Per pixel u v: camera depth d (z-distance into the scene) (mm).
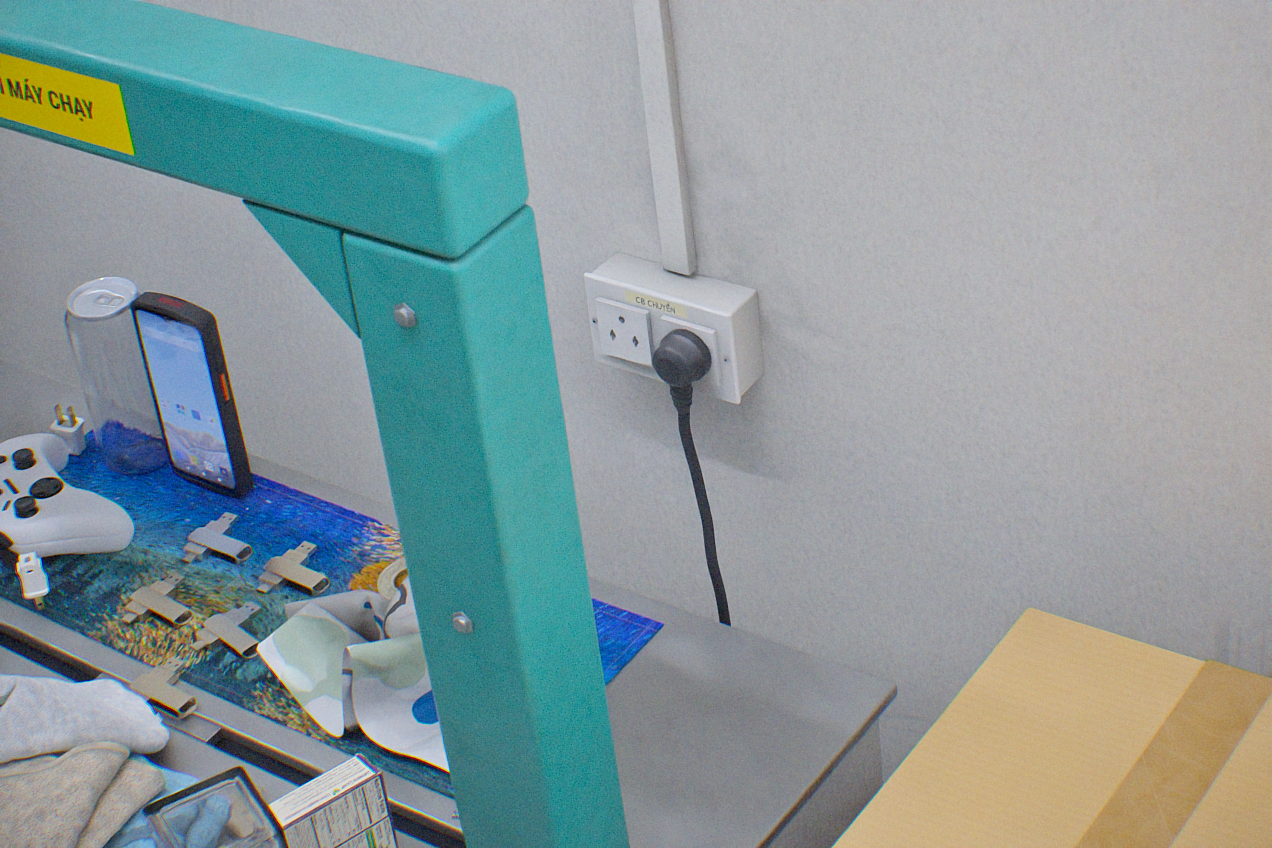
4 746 1642
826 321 1725
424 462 1395
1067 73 1513
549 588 1442
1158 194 1519
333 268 1359
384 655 1689
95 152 1428
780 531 1855
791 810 1648
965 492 1731
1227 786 1466
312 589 1868
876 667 1871
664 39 1665
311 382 2085
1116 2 1468
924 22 1554
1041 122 1542
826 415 1769
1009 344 1644
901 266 1663
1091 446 1647
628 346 1781
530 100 1778
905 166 1619
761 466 1832
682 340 1732
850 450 1773
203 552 1917
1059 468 1673
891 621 1837
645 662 1783
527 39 1750
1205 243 1517
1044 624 1606
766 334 1763
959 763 1506
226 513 1959
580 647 1485
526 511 1405
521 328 1361
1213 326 1544
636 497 1926
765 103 1658
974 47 1542
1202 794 1462
